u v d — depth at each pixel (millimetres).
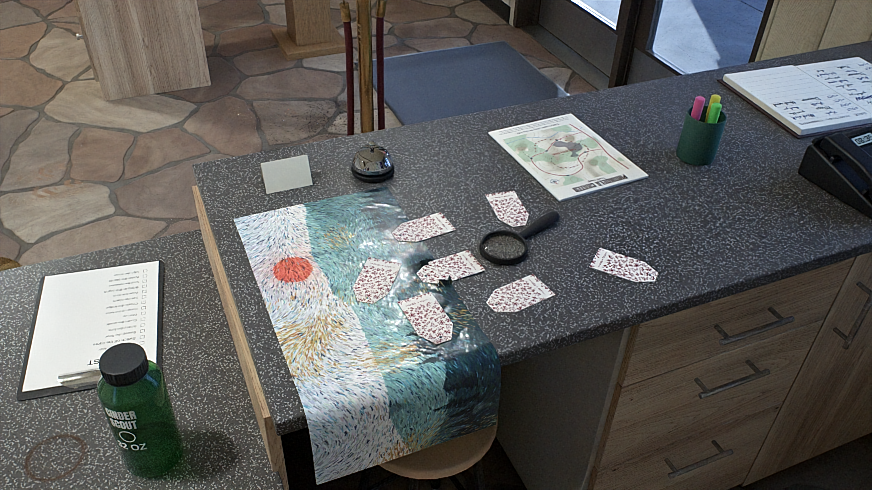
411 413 1088
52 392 1232
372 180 1458
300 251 1292
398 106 3608
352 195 1428
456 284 1240
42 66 3832
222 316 1389
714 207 1440
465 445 1471
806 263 1322
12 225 2801
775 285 1364
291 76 3841
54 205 2908
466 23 4465
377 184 1462
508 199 1435
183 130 3389
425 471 1423
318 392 1043
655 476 1649
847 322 1577
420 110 3591
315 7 3945
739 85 1815
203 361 1301
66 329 1343
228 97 3642
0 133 3309
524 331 1159
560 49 4208
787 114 1705
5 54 3926
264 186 1443
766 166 1564
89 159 3170
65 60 3895
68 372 1265
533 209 1414
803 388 1689
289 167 1427
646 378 1376
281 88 3734
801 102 1754
